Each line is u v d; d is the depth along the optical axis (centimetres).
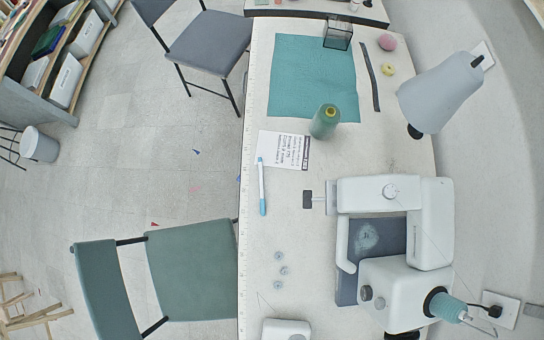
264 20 61.9
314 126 48.0
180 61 91.8
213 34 93.7
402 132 53.8
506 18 21.1
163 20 157.9
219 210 123.5
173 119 135.7
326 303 44.6
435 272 26.9
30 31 87.1
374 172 51.4
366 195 31.7
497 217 30.3
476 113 37.4
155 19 72.6
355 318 43.5
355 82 56.7
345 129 53.7
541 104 18.2
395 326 24.9
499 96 29.3
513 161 26.8
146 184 126.3
